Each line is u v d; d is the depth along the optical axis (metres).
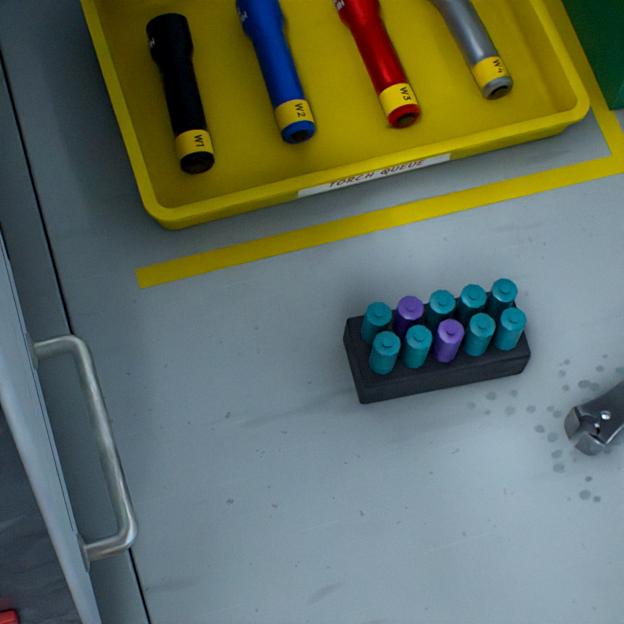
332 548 0.969
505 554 0.974
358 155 1.079
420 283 1.046
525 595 0.964
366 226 1.061
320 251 1.052
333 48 1.114
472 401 1.014
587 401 0.997
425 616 0.955
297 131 1.061
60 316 1.022
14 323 0.617
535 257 1.060
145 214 1.056
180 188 1.061
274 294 1.037
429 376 0.984
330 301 1.037
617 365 1.031
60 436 0.989
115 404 0.999
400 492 0.987
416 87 1.105
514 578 0.968
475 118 1.097
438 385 1.004
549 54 1.091
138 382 1.006
